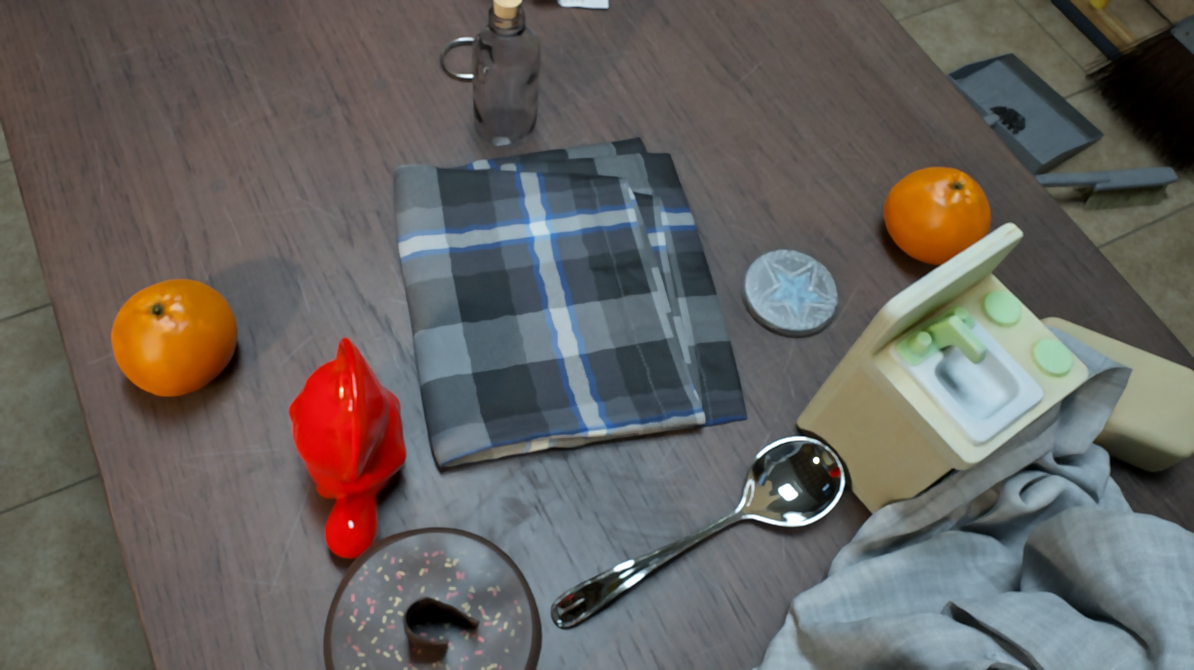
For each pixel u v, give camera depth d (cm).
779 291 51.4
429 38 59.4
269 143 54.2
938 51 175.1
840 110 59.4
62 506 120.0
